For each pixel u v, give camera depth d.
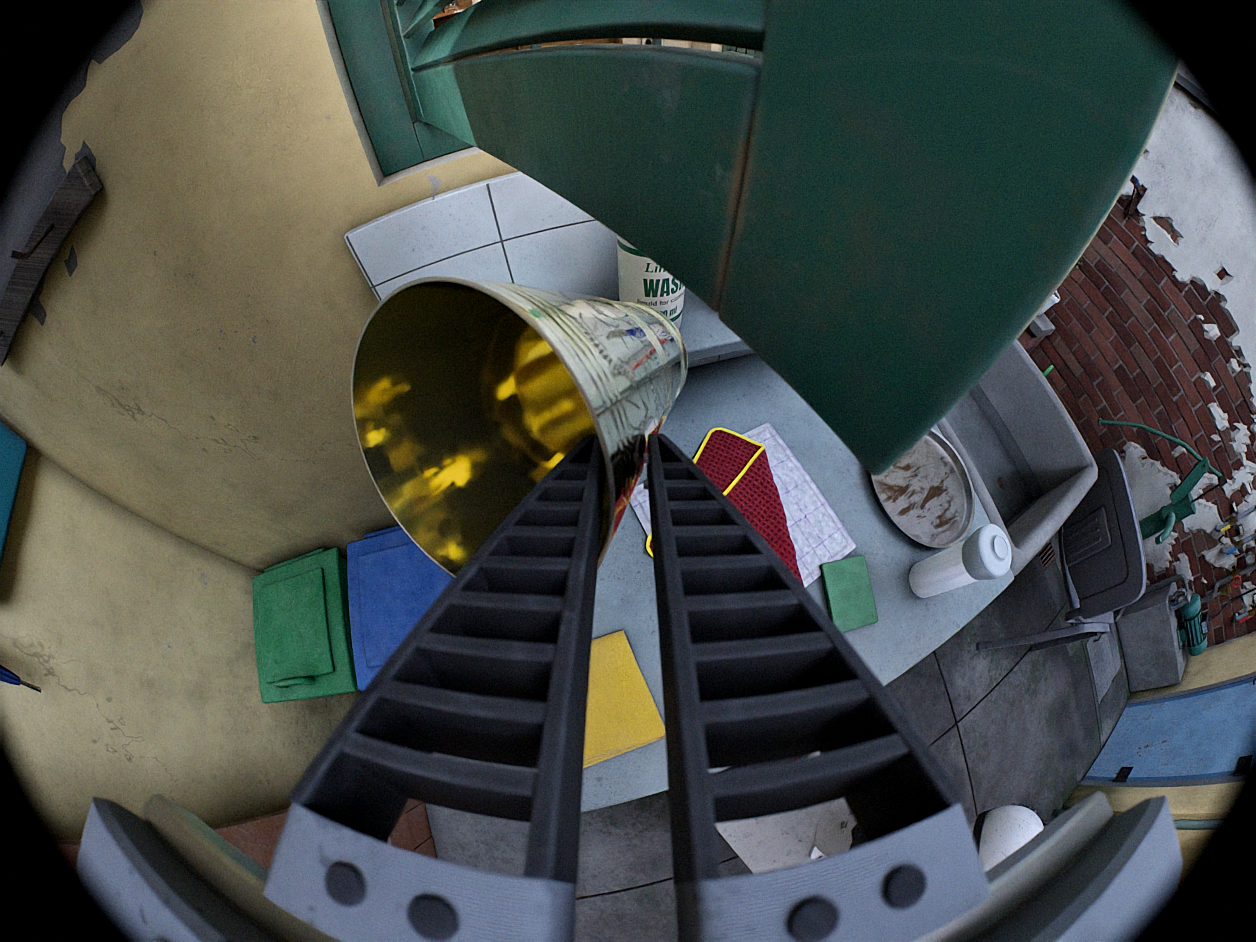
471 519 0.134
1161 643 0.552
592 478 0.081
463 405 0.143
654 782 0.373
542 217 0.339
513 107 0.089
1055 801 0.591
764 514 0.514
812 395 0.062
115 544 0.290
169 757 0.234
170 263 0.166
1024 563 0.472
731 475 0.548
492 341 0.141
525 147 0.101
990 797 0.724
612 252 0.405
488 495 0.143
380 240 0.288
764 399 0.618
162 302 0.188
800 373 0.062
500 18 0.067
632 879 0.766
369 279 0.318
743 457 0.561
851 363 0.051
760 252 0.054
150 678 0.282
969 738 0.873
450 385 0.134
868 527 0.515
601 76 0.053
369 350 0.093
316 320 0.337
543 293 0.086
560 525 0.073
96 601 0.206
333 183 0.224
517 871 0.766
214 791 0.296
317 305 0.323
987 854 0.155
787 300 0.055
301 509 0.621
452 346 0.124
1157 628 0.605
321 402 0.440
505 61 0.073
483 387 0.150
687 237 0.068
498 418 0.160
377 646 0.632
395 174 0.264
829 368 0.055
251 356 0.321
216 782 0.316
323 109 0.159
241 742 0.452
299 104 0.141
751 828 0.458
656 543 0.071
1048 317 1.344
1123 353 0.881
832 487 0.545
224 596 0.598
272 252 0.242
